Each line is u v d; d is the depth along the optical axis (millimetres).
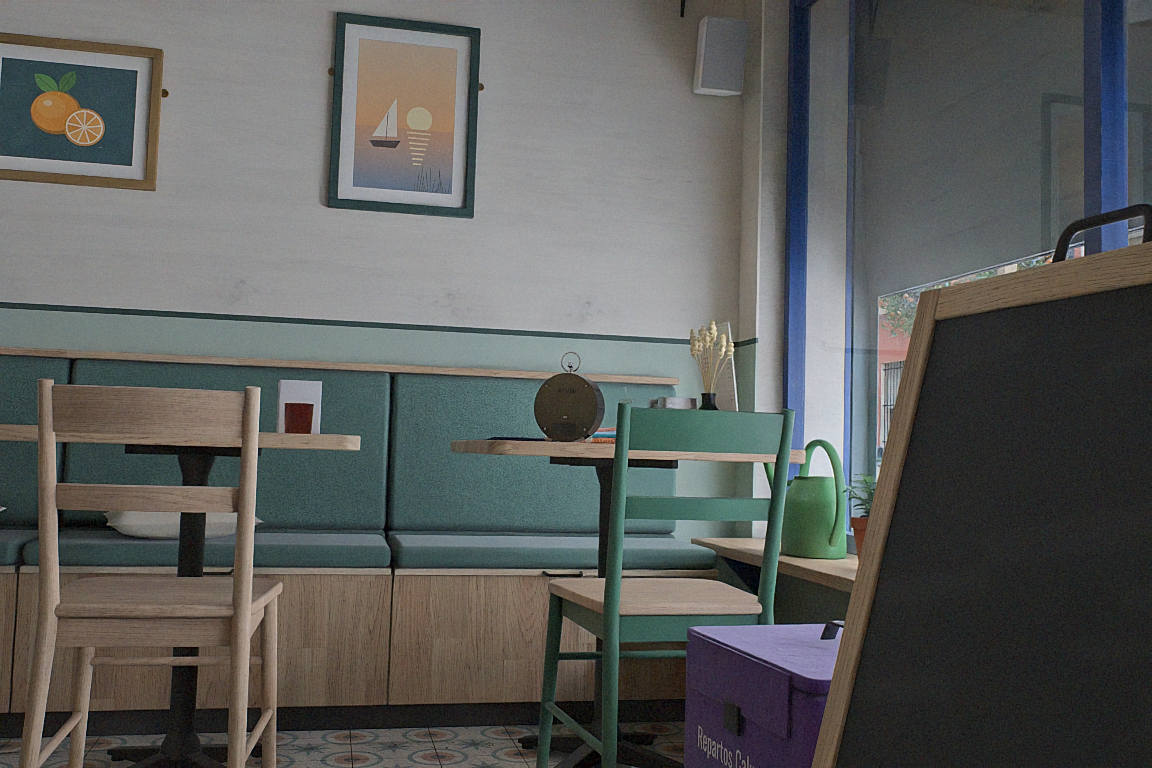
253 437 1785
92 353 3058
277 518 3113
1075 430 1009
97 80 3164
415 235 3347
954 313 1238
